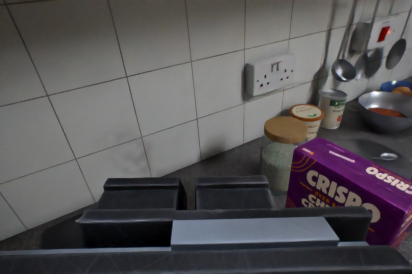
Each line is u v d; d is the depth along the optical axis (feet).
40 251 0.206
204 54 1.902
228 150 2.506
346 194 1.124
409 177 1.935
